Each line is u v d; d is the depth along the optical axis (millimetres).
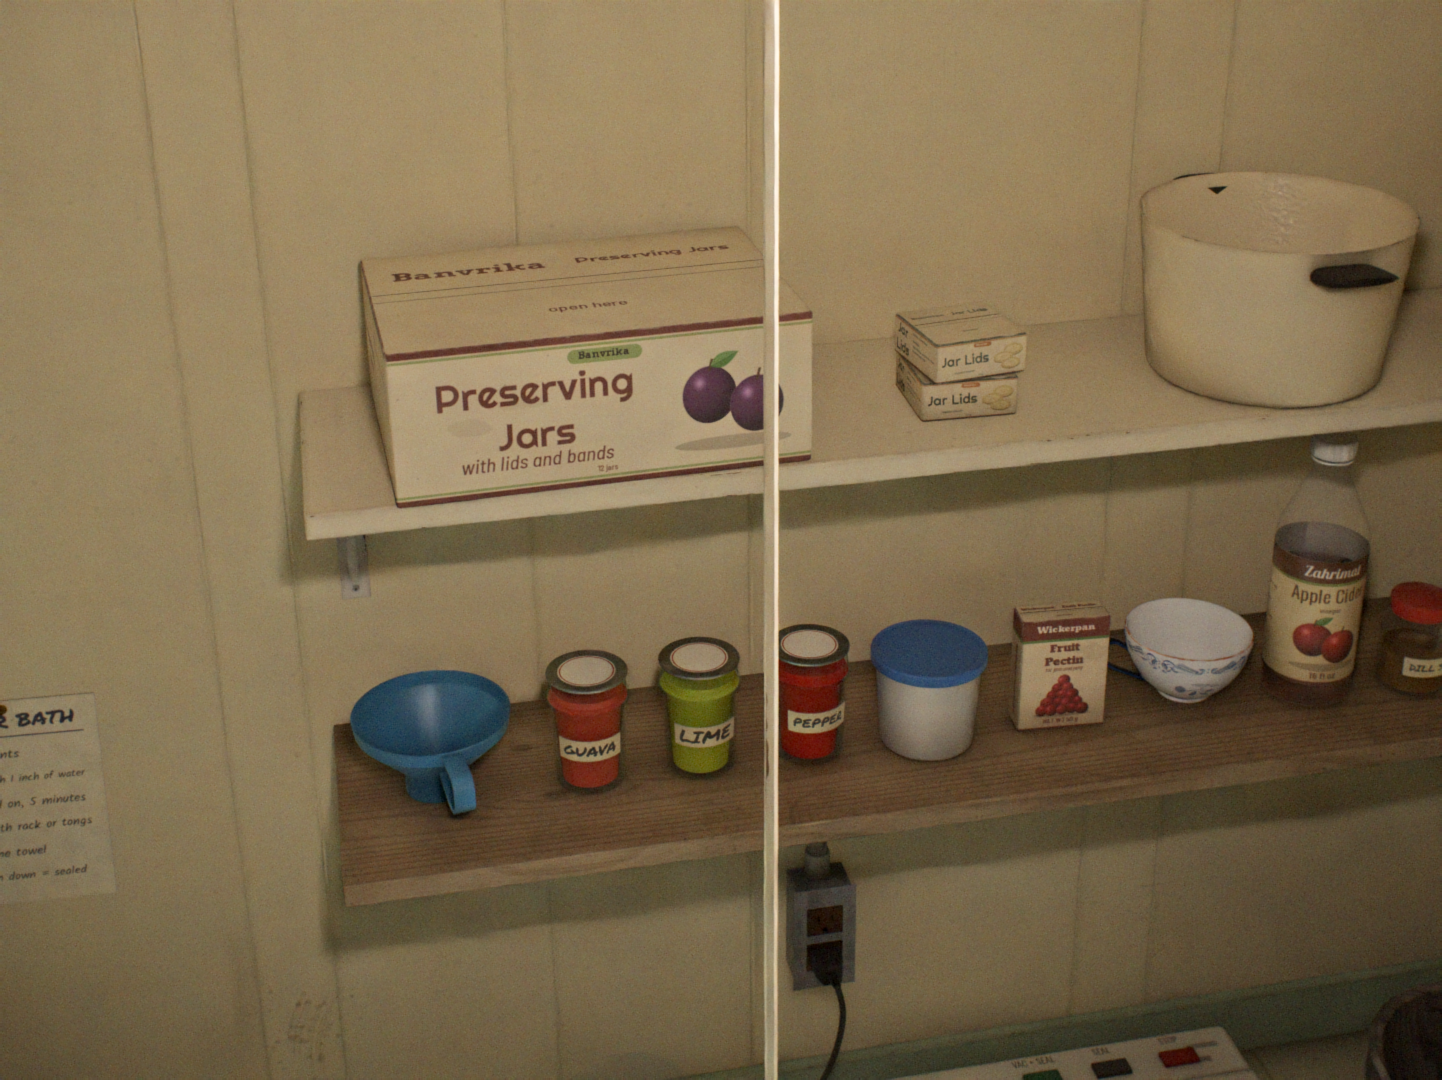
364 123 1460
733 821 1505
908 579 1708
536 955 1782
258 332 1505
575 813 1519
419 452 1312
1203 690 1621
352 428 1456
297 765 1657
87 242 1452
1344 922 1967
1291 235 1587
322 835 1689
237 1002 1736
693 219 1541
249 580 1583
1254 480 1741
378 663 1635
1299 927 1957
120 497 1534
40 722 1591
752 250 1468
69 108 1413
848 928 1790
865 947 1855
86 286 1465
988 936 1880
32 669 1574
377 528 1334
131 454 1522
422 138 1473
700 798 1535
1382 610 1792
